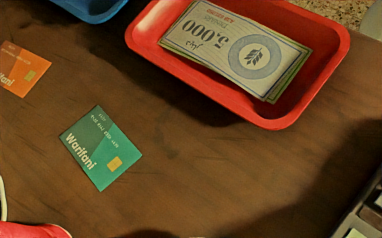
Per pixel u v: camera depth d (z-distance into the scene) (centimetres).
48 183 39.7
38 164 40.9
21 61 48.0
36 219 38.2
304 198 33.6
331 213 32.6
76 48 47.2
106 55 45.7
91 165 39.4
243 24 41.8
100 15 45.7
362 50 38.8
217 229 34.0
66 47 47.6
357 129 35.4
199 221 34.6
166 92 41.6
